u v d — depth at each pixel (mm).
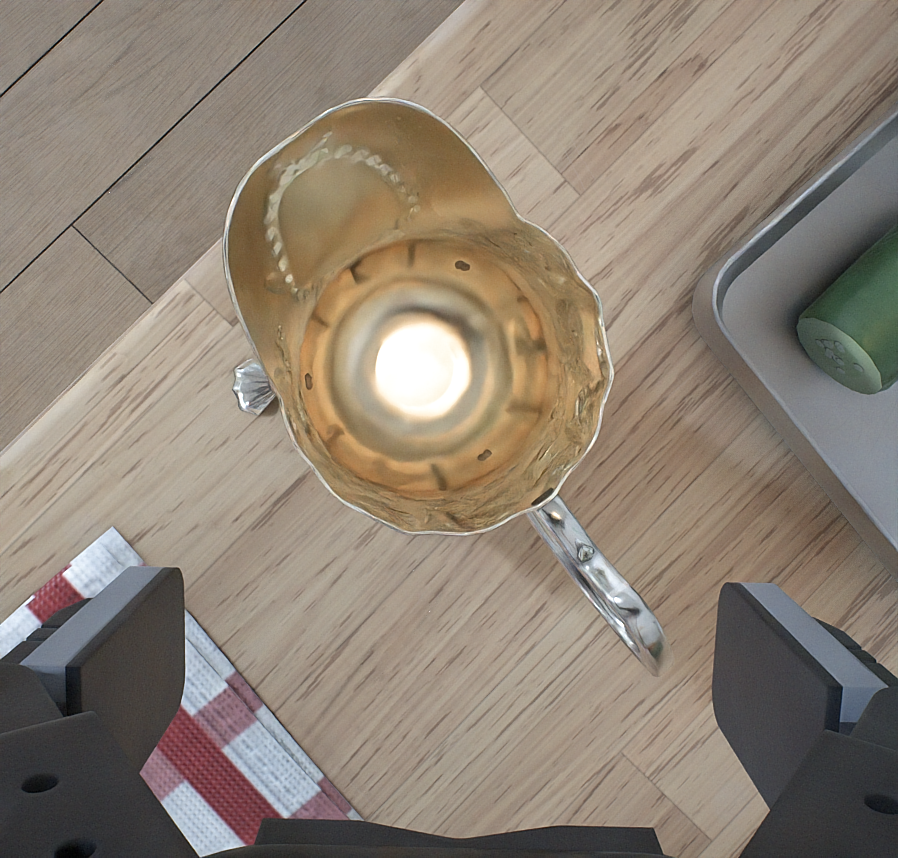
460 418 244
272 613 259
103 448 251
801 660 101
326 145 158
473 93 259
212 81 1047
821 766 67
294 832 68
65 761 64
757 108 271
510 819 273
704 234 271
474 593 267
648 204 268
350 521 261
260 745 257
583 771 275
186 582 256
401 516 185
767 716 111
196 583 256
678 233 270
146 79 1037
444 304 241
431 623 266
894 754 69
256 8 1049
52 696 94
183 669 132
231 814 257
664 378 272
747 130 271
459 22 258
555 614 271
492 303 238
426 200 179
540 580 270
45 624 115
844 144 276
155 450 252
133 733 111
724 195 271
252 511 257
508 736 271
